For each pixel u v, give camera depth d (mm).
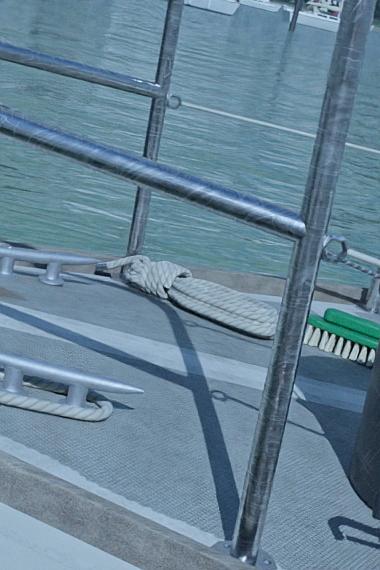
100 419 1169
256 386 1411
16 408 1152
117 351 1371
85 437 1140
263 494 994
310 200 924
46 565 1016
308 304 948
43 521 1006
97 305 1552
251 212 937
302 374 1522
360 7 880
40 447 1102
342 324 1681
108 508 988
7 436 1103
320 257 942
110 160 958
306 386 1472
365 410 1201
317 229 928
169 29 1722
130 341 1422
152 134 1765
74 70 1652
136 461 1126
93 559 997
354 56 890
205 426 1242
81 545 997
